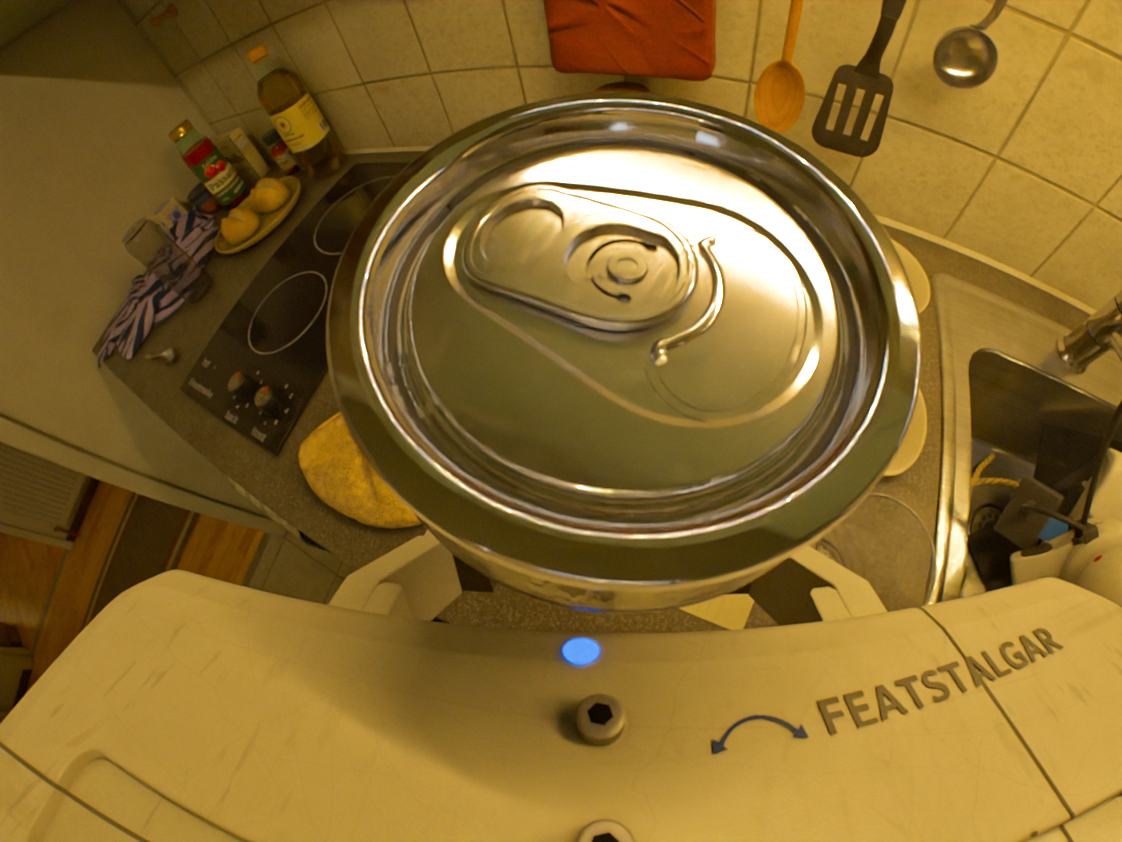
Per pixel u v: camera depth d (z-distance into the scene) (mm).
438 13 396
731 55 347
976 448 454
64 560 1462
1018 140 256
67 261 517
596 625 306
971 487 420
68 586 1387
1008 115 244
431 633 56
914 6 216
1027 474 421
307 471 369
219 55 502
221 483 1070
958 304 370
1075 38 149
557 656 52
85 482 1561
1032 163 263
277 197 618
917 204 391
